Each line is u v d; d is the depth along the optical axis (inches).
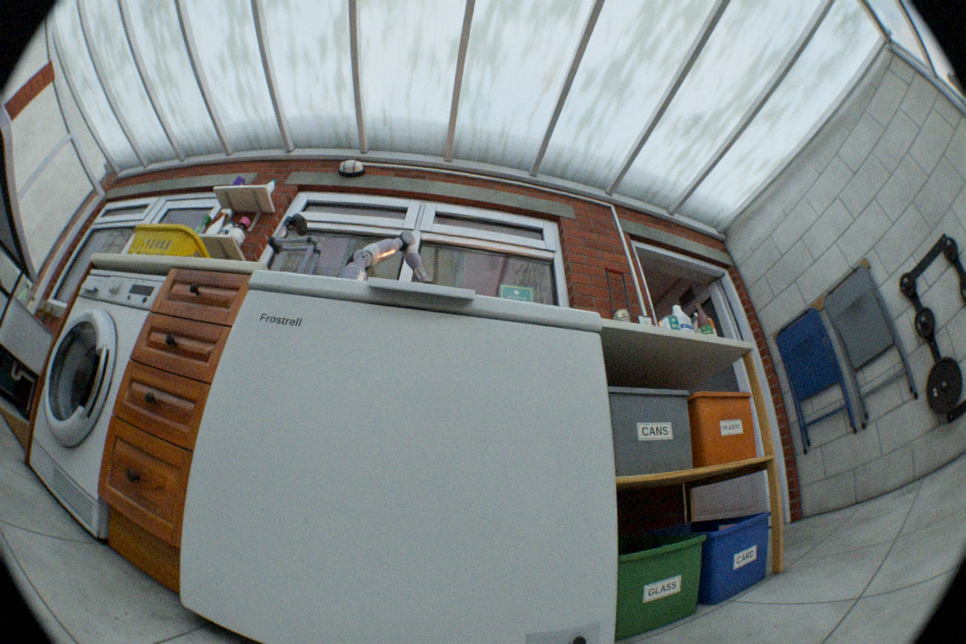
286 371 23.04
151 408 19.84
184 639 7.98
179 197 65.10
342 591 15.87
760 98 46.11
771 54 35.44
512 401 25.37
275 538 16.62
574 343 29.17
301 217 43.66
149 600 9.39
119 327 22.59
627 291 69.91
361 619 15.04
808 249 57.68
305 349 24.30
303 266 36.54
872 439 32.10
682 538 29.46
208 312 25.95
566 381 27.07
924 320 19.87
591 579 18.83
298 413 21.65
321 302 26.72
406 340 26.43
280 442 20.24
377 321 26.82
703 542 27.58
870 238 36.33
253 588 14.08
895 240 28.46
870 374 36.29
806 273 58.74
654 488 47.80
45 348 26.08
